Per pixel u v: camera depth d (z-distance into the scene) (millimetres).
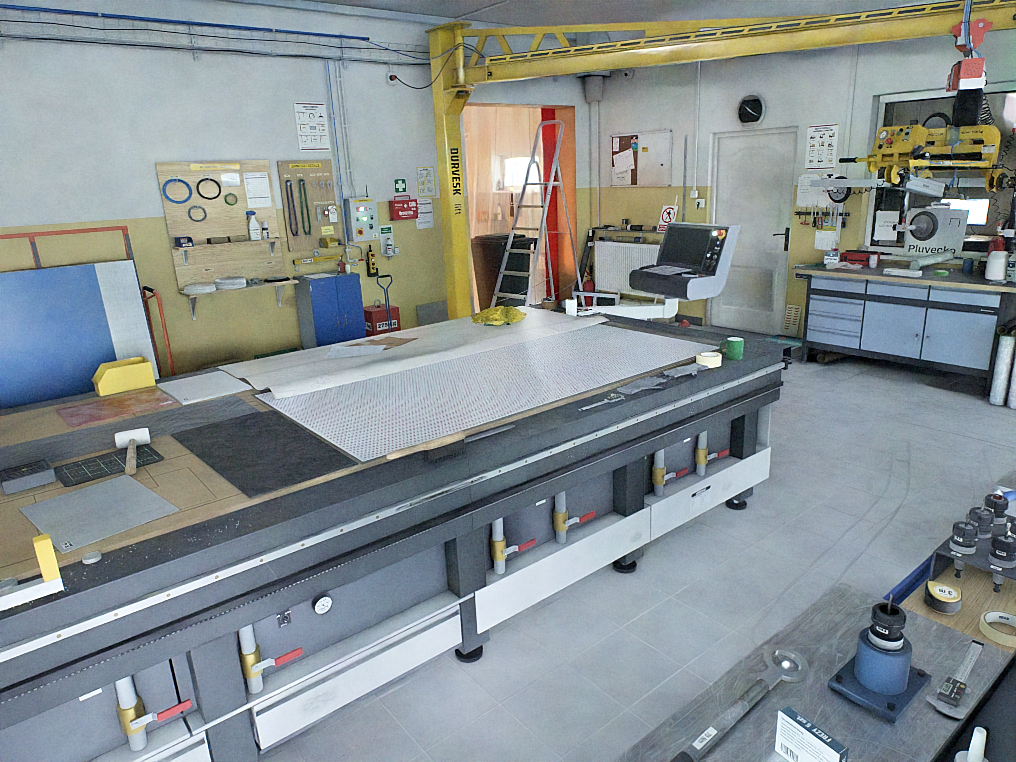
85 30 5068
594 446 2728
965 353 5104
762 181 6886
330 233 6549
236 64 5755
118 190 5403
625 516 2987
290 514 1965
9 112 4888
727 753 1044
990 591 1561
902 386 5438
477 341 3699
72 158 5174
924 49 5478
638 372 3103
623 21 7375
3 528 1926
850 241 6251
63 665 1651
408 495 2203
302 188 6295
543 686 2447
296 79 6085
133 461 2277
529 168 7627
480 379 3102
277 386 2984
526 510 2698
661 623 2755
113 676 1737
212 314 6037
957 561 1581
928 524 3403
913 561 3100
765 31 5051
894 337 5473
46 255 5194
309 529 2003
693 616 2789
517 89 7592
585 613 2837
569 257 8789
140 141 5430
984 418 4717
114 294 5043
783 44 5104
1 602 1415
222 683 1950
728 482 3455
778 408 5075
